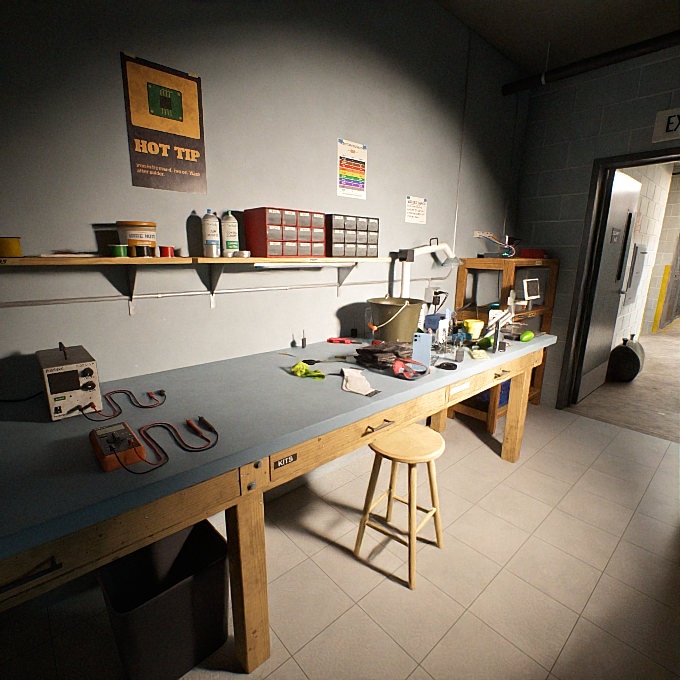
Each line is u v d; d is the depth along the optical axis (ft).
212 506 3.158
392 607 4.772
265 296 5.959
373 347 5.409
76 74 3.936
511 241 10.510
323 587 5.050
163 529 2.921
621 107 8.913
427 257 8.588
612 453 8.577
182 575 4.542
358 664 4.097
